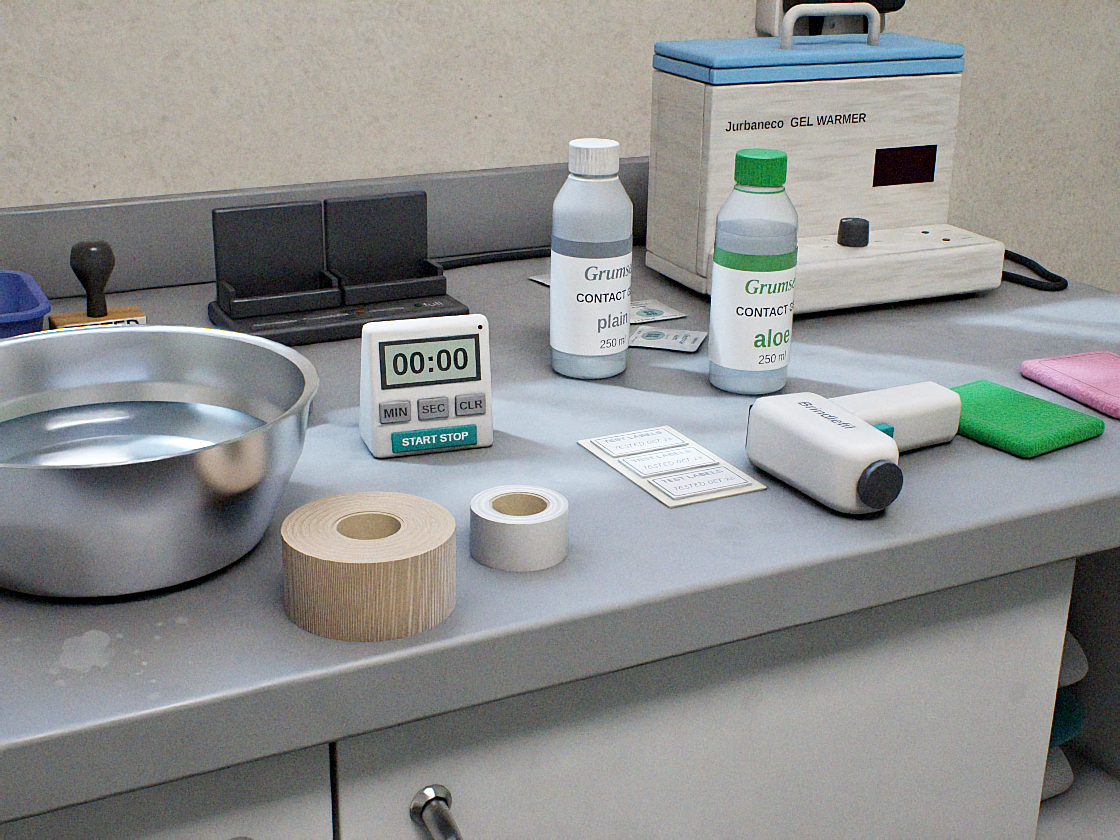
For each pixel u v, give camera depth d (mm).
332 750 691
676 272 1205
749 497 822
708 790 800
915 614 830
